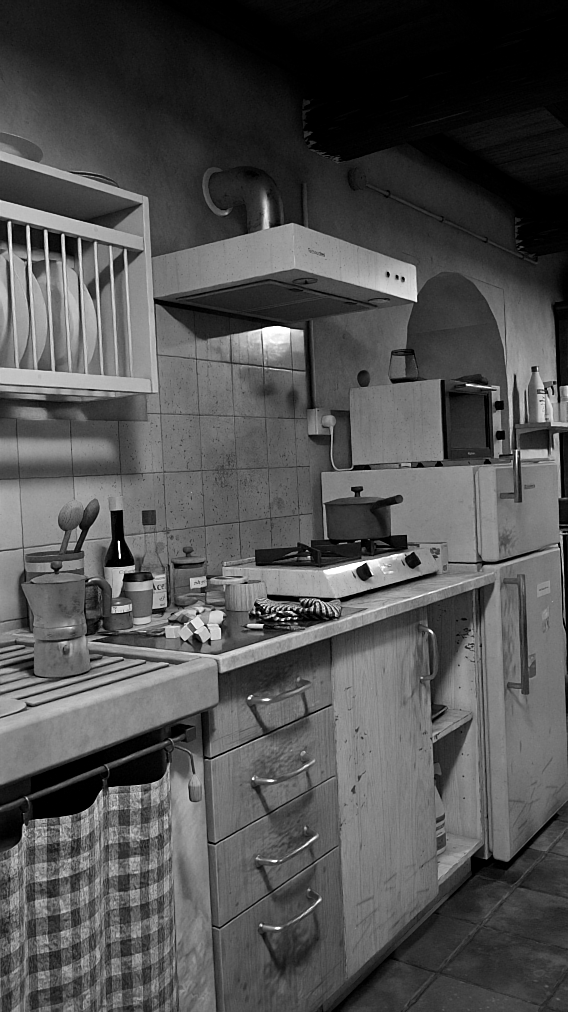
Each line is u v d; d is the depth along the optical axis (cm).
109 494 211.3
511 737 255.0
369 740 196.4
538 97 252.0
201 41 243.0
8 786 119.3
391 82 263.8
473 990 198.7
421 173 350.9
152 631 174.7
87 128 208.8
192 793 138.8
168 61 232.2
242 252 206.9
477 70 247.7
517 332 433.0
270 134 268.6
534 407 420.9
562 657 292.4
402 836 208.1
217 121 248.2
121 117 217.9
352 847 189.8
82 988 124.3
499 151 360.8
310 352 282.8
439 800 243.3
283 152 274.0
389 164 329.8
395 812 205.5
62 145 202.6
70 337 179.2
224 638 166.1
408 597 207.2
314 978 177.2
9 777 114.7
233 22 235.2
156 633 174.8
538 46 237.6
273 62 257.1
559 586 291.2
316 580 203.5
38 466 194.3
